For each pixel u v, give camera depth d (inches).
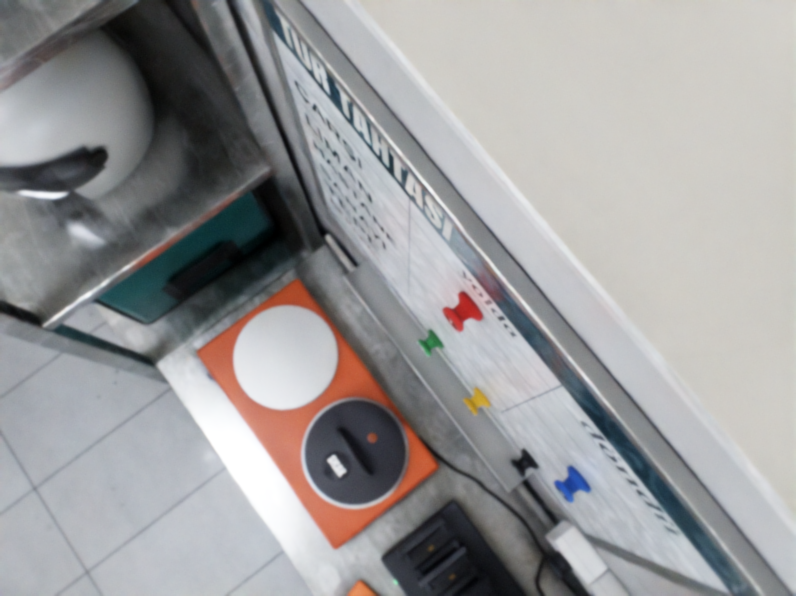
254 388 51.78
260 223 60.42
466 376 39.39
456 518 50.28
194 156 45.49
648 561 28.44
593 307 17.23
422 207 23.15
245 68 34.64
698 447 17.22
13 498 84.83
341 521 49.84
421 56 16.47
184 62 46.96
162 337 63.03
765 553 17.82
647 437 18.81
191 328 63.15
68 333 46.85
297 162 47.10
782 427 12.90
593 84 11.10
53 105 37.75
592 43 10.43
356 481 49.49
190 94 46.45
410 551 49.08
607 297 16.00
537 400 27.15
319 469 49.73
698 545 20.71
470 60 14.36
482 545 49.85
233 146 45.59
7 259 44.26
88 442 86.10
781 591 17.88
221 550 83.04
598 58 10.54
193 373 54.34
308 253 64.43
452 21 13.93
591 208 13.93
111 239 44.40
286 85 29.33
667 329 14.50
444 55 15.31
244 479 52.53
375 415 50.48
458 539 49.97
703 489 18.49
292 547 51.42
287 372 51.98
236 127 45.87
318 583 50.84
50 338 44.82
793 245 9.42
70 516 84.24
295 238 64.77
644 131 10.73
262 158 45.37
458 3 13.24
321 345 52.36
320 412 51.29
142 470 85.24
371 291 42.49
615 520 29.15
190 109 46.21
